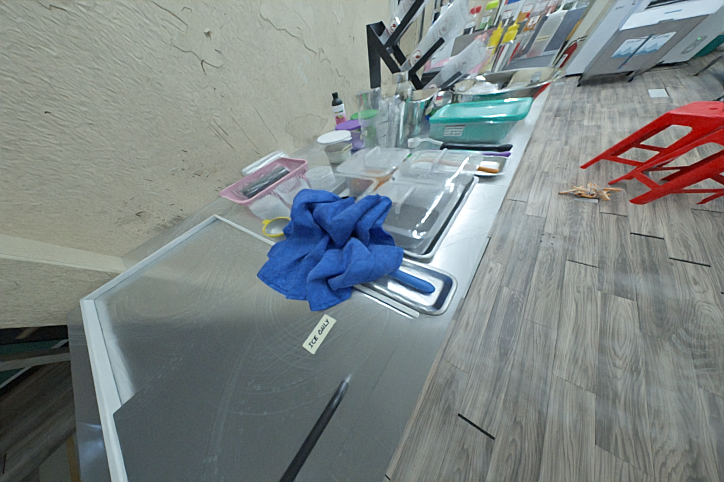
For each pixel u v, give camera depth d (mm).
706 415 553
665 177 1121
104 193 459
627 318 739
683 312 717
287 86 679
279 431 204
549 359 705
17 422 955
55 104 353
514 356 732
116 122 419
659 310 735
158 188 535
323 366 237
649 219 994
